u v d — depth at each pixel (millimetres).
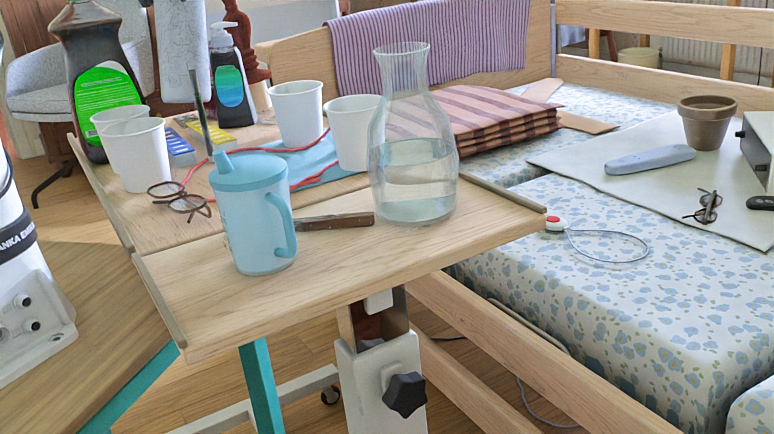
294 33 3540
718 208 1184
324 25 1801
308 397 1689
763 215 1142
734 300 935
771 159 1168
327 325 1977
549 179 1396
